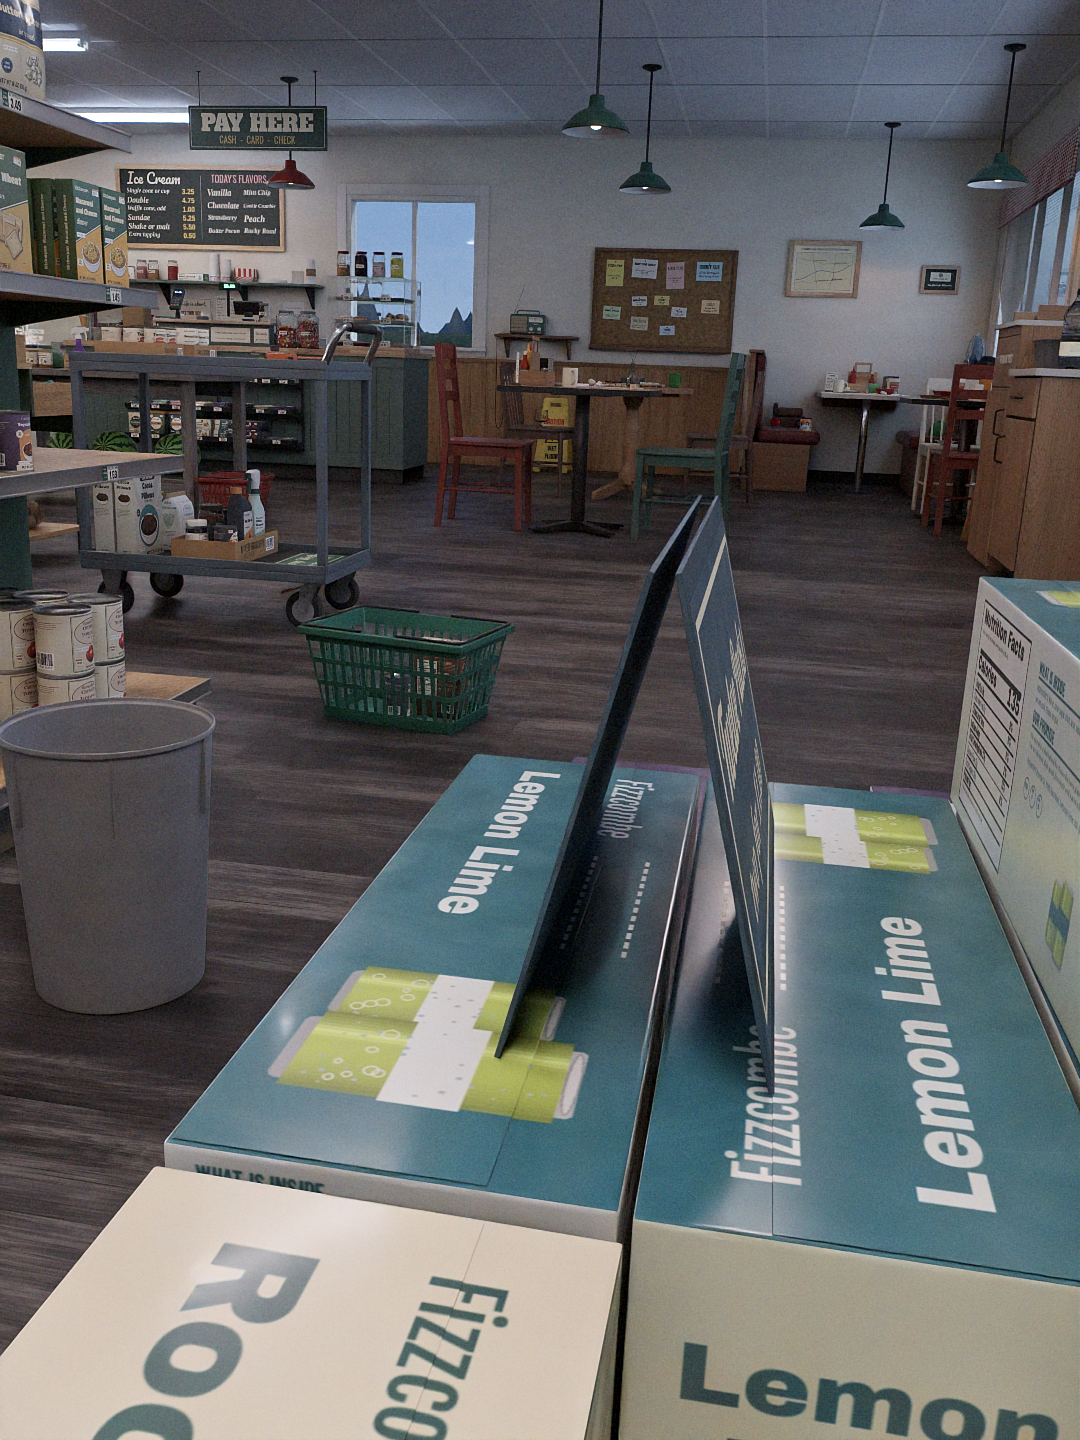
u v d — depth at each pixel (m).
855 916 0.535
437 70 8.249
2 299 2.605
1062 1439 0.332
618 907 0.537
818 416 10.549
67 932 1.573
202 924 1.686
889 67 7.718
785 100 8.734
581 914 0.527
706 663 0.392
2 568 2.703
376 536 6.219
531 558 5.686
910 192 9.983
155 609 4.209
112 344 3.871
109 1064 1.498
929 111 8.906
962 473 7.737
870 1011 0.455
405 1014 0.440
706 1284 0.340
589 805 0.468
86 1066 1.492
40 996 1.643
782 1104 0.394
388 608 3.154
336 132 10.596
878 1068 0.417
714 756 0.374
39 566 4.967
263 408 8.930
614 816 0.645
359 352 8.852
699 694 0.369
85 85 9.113
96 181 11.176
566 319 10.728
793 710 3.232
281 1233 0.327
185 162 10.987
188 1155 0.363
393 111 9.631
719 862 0.591
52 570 4.887
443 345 6.600
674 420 10.767
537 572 5.296
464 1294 0.308
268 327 8.958
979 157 9.829
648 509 6.822
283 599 4.474
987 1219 0.343
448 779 2.584
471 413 11.074
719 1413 0.350
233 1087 0.392
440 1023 0.435
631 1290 0.345
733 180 10.202
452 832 0.614
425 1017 0.438
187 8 7.015
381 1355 0.288
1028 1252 0.331
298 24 7.258
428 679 3.007
